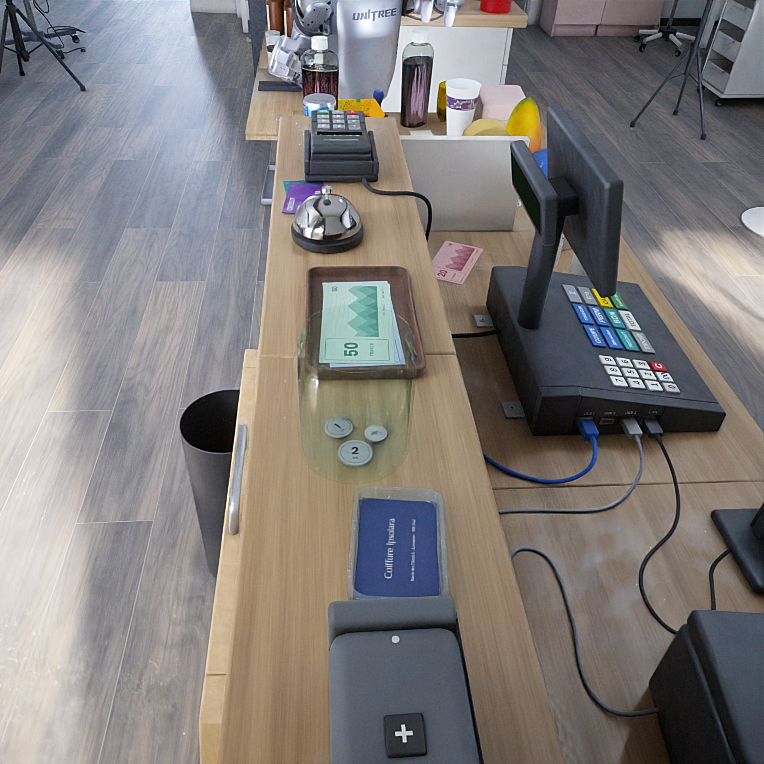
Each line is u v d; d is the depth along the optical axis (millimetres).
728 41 4488
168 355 2386
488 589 458
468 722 320
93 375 2289
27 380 2257
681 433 873
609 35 5939
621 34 5942
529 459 827
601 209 707
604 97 4704
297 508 504
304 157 918
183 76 4698
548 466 820
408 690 328
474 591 456
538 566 711
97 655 1556
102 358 2359
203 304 2633
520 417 880
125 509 1869
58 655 1554
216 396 1539
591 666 631
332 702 327
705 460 838
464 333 997
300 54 1872
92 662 1543
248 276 2799
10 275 2730
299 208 795
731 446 858
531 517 759
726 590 699
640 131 4232
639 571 709
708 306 2757
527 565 711
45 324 2494
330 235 775
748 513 756
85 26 5508
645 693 615
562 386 827
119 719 1453
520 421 878
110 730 1436
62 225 3056
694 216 3368
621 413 840
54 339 2429
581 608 676
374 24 1819
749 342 2578
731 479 816
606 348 910
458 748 309
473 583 461
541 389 820
